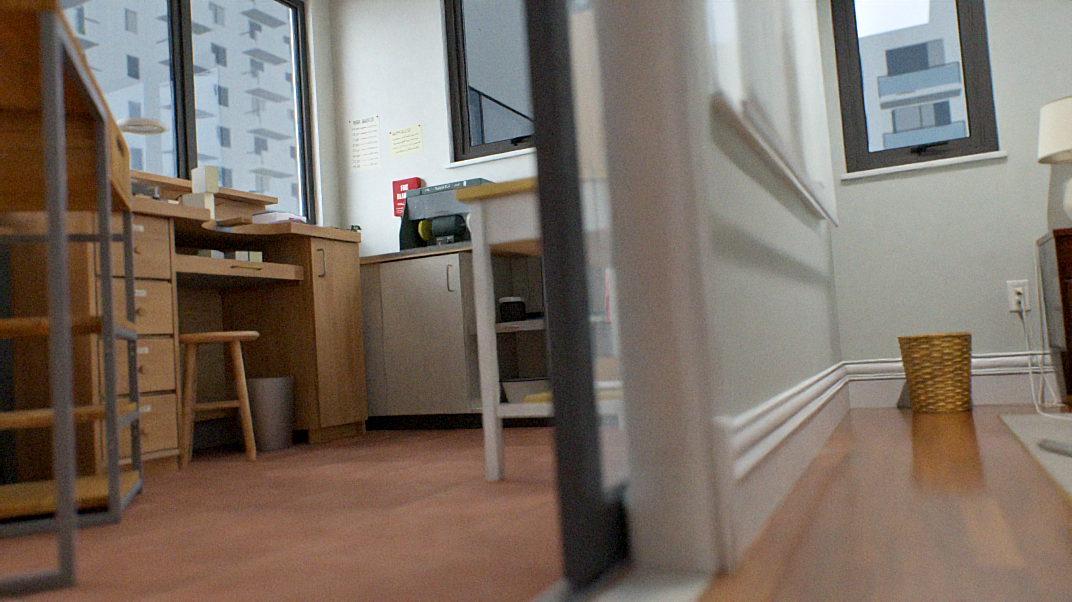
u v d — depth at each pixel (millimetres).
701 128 1202
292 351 3309
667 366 1150
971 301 3044
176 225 2835
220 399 3441
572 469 1086
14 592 1246
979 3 3096
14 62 1532
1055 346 2763
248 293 3423
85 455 2389
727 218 1398
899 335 3150
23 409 2524
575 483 1084
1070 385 2825
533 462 2294
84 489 1918
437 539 1425
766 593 1011
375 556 1336
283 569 1290
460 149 4108
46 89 1318
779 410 1647
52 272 1300
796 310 2113
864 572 1068
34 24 1375
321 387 3262
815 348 2430
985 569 1046
